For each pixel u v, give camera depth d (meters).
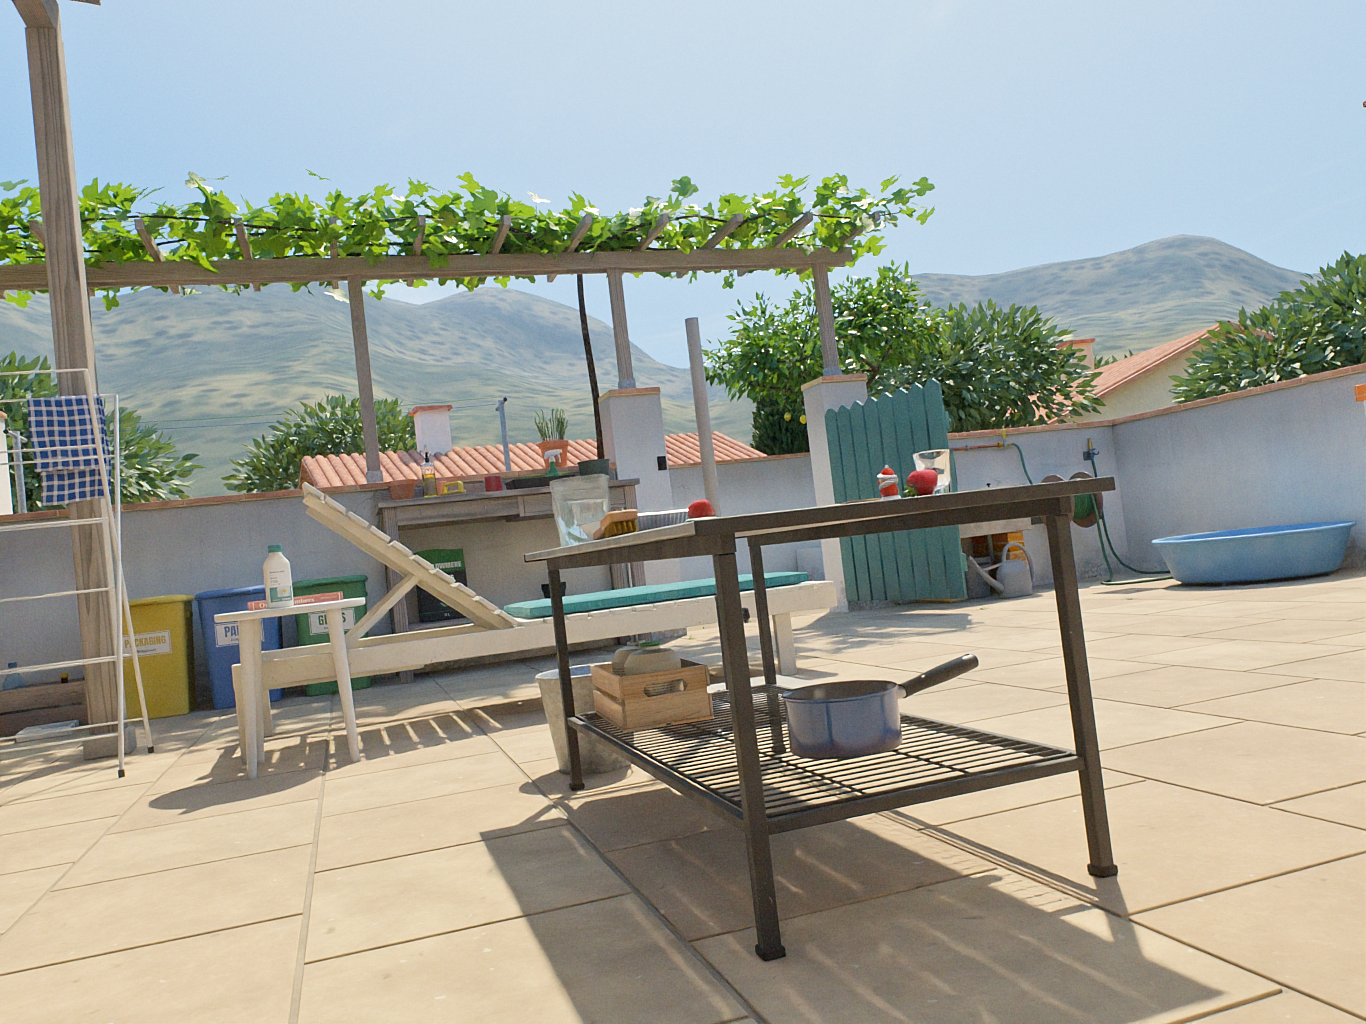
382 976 1.265
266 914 1.564
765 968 1.156
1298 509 5.577
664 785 2.128
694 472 9.444
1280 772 1.701
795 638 4.914
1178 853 1.374
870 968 1.124
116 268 5.150
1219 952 1.066
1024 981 1.051
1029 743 1.423
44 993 1.339
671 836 1.740
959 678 3.113
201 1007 1.232
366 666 3.147
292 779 2.690
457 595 3.312
